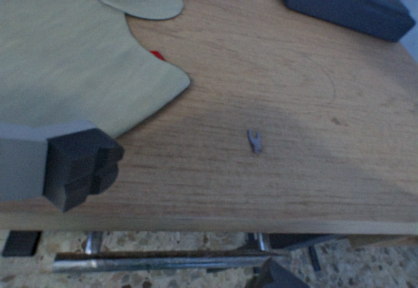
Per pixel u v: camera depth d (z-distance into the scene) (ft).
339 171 0.484
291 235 1.300
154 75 0.421
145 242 2.536
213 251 0.565
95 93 0.378
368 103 0.665
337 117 0.583
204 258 0.545
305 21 0.832
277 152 0.459
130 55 0.451
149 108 0.384
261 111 0.508
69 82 0.378
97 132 0.218
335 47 0.794
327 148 0.510
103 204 0.313
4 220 0.301
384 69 0.822
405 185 0.525
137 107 0.371
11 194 0.191
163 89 0.408
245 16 0.715
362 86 0.707
